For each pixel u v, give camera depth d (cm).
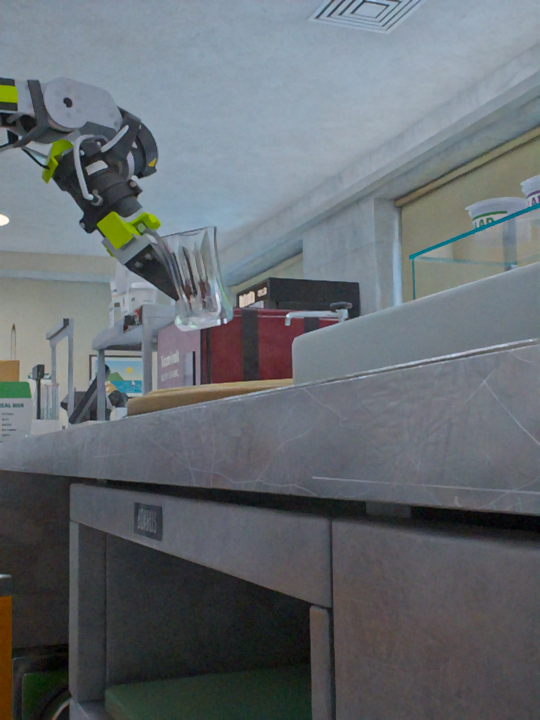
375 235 574.5
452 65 451.8
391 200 581.3
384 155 564.2
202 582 74.2
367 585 27.0
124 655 71.3
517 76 442.4
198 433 38.4
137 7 387.5
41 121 96.3
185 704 63.1
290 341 209.9
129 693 66.3
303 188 656.5
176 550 45.6
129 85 468.7
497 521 30.3
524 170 462.9
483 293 22.2
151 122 521.1
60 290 849.6
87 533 71.2
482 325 22.2
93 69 448.5
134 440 49.0
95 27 404.8
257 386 48.0
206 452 37.4
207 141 554.4
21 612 126.9
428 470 21.6
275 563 33.6
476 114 458.8
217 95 483.9
